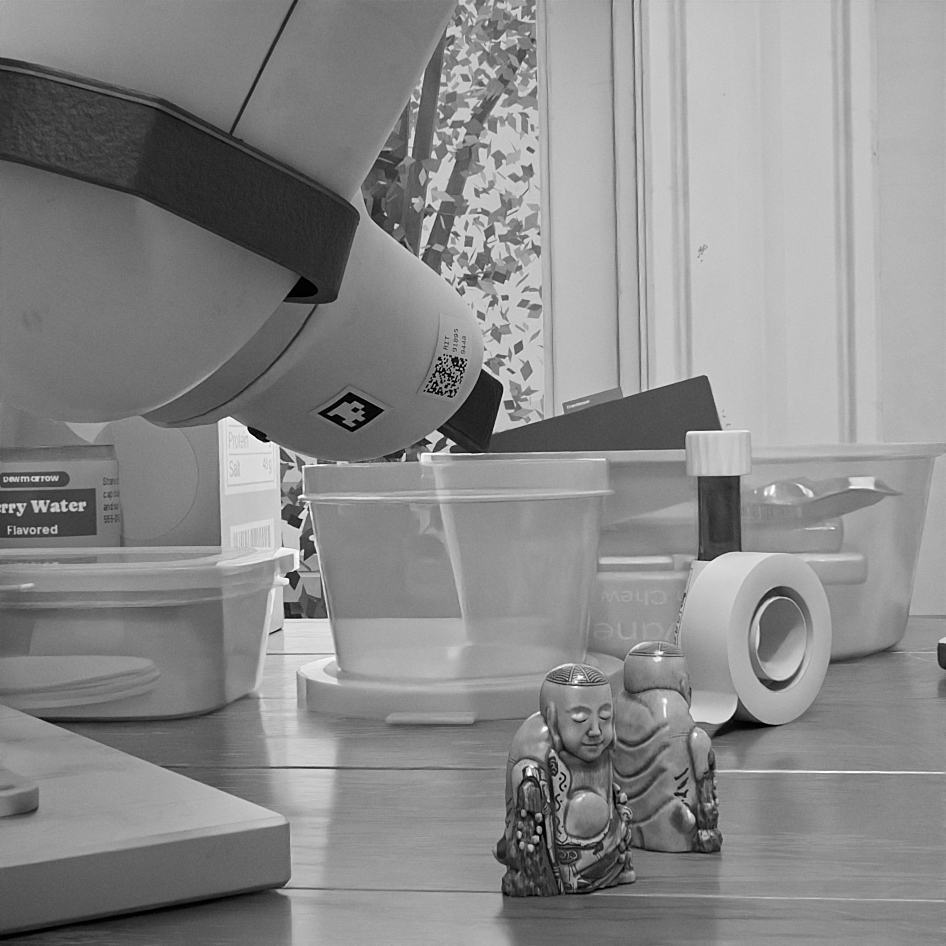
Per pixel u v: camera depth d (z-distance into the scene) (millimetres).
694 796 386
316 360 378
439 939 321
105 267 284
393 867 377
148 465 766
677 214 928
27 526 709
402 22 292
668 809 384
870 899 344
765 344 927
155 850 342
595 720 353
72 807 371
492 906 342
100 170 266
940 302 926
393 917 336
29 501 708
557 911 338
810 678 560
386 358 386
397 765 495
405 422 401
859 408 912
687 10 923
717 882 358
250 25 276
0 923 325
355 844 400
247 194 283
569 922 330
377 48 291
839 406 917
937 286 926
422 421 403
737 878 361
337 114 293
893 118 927
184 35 272
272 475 859
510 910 339
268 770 493
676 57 927
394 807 439
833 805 430
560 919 332
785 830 404
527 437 731
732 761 490
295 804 446
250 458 817
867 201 909
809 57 914
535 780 350
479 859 383
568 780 353
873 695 609
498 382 439
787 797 441
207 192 276
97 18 268
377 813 433
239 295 301
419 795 453
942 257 925
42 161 266
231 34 276
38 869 329
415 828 415
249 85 281
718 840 385
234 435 789
